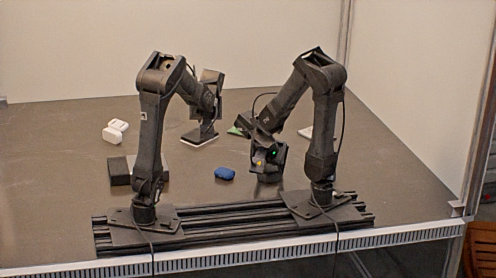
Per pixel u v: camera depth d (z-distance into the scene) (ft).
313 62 6.486
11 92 8.860
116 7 8.746
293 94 6.549
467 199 6.942
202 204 6.816
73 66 8.934
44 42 8.694
